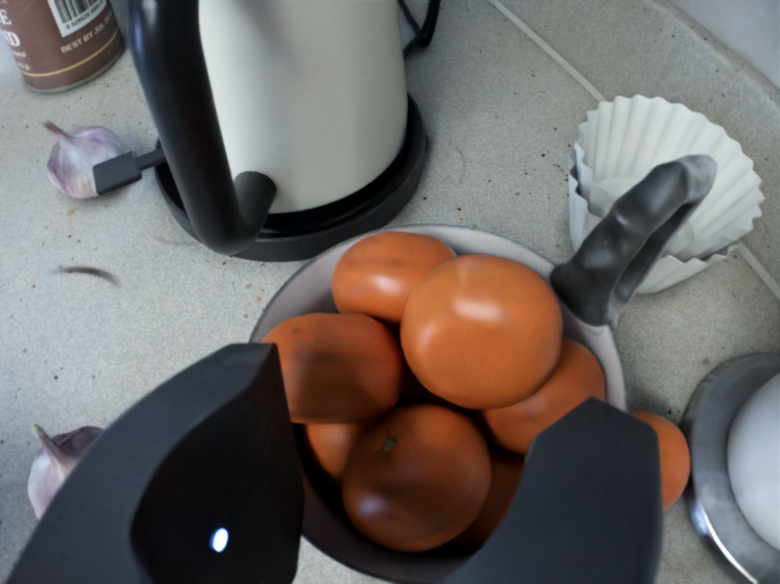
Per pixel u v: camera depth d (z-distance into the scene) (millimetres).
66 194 338
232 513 116
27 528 241
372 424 215
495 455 210
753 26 289
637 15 350
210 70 239
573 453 95
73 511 79
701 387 285
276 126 264
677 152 325
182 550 96
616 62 390
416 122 369
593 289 204
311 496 192
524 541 75
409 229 240
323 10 227
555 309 169
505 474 203
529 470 90
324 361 172
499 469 204
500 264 170
